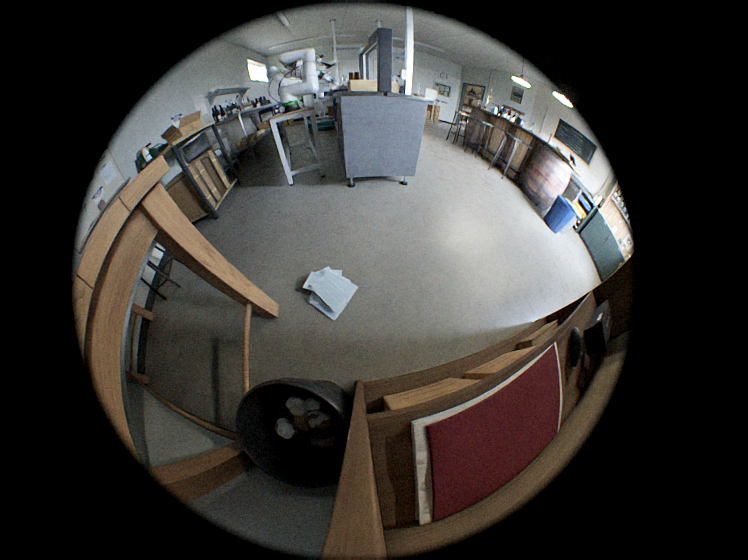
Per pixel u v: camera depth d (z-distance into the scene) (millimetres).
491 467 77
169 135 386
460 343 635
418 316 710
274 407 389
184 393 493
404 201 1097
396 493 98
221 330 698
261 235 998
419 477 103
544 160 743
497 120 1173
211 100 779
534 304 672
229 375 589
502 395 142
